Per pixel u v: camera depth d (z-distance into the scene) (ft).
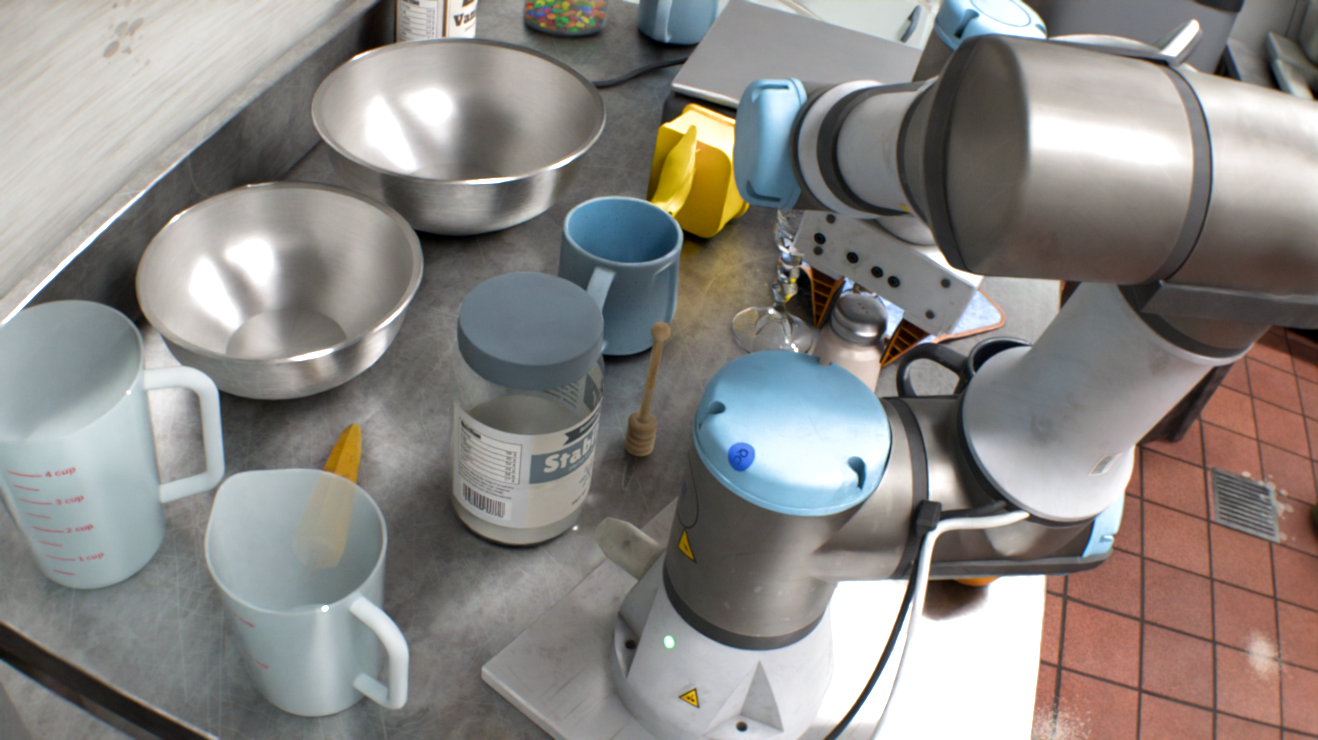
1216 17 7.790
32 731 1.831
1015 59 1.019
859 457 1.617
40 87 2.170
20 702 1.870
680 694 1.914
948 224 1.105
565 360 2.033
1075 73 1.023
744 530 1.662
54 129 2.273
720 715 1.919
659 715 1.950
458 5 3.384
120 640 2.022
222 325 2.673
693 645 1.874
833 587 1.828
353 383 2.626
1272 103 1.075
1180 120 1.025
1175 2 7.821
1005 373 1.645
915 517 1.660
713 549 1.727
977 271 1.108
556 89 3.269
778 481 1.583
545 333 2.079
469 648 2.138
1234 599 6.362
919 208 1.269
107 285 2.514
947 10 1.927
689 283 3.063
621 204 2.808
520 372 2.023
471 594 2.233
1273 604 6.357
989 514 1.668
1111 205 1.023
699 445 1.673
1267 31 8.510
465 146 3.360
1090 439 1.490
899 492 1.674
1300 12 8.249
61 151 2.327
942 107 1.093
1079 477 1.565
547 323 2.100
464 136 3.365
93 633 2.021
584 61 3.951
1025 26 1.901
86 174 2.453
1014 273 1.106
